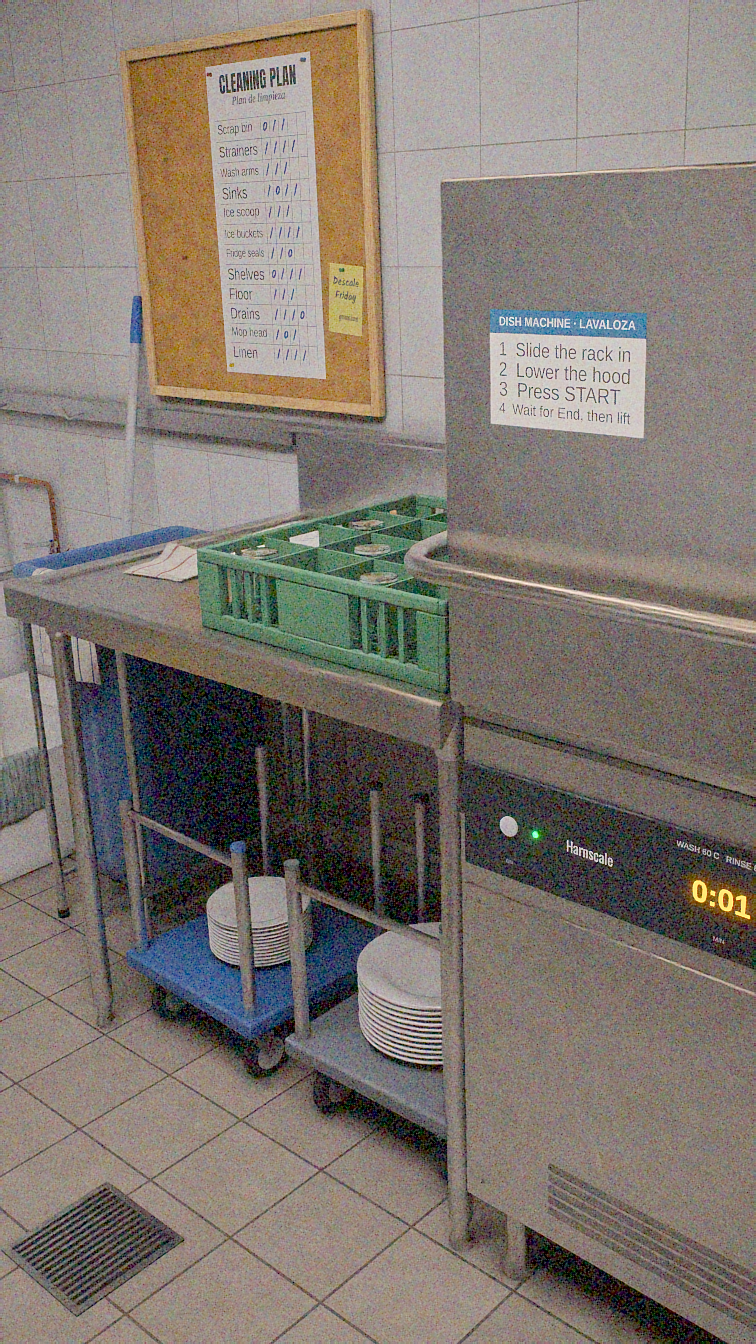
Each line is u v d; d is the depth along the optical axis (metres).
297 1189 2.156
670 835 1.494
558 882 1.630
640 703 1.461
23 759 3.152
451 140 2.322
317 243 2.578
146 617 2.071
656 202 1.289
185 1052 2.522
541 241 1.390
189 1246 2.045
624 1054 1.632
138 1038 2.570
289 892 2.181
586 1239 1.768
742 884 1.446
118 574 2.378
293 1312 1.915
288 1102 2.368
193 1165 2.220
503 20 2.188
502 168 2.265
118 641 2.112
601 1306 1.905
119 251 3.023
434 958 2.295
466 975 1.797
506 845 1.674
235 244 2.734
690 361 1.309
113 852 2.843
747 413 1.283
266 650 1.892
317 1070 2.242
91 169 3.013
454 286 1.483
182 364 2.952
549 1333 1.863
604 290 1.354
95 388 3.223
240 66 2.593
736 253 1.247
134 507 3.244
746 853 1.431
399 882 2.933
